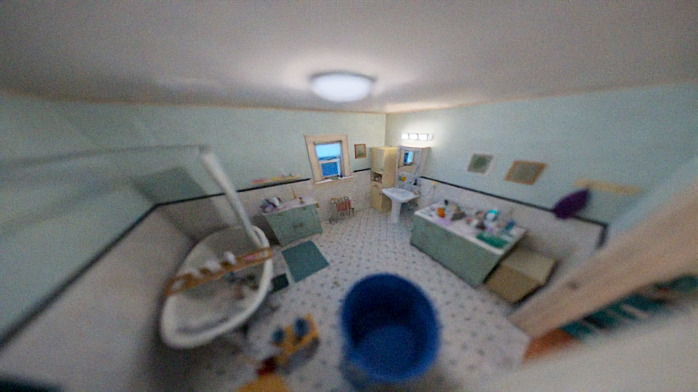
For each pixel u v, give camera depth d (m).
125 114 1.328
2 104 0.892
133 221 1.356
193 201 1.846
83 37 0.423
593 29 0.420
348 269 2.042
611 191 1.172
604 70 0.738
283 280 1.846
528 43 0.486
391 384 1.123
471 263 1.659
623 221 1.061
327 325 1.464
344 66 0.647
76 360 0.747
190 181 1.756
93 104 1.230
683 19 0.384
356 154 2.746
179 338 1.000
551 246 1.564
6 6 0.316
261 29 0.400
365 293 1.327
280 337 1.221
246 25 0.384
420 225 2.076
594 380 0.254
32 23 0.366
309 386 1.119
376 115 2.609
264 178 2.115
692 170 0.824
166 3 0.314
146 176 1.561
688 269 1.052
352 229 2.849
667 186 0.918
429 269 2.026
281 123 1.952
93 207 1.108
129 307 1.044
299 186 2.469
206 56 0.542
